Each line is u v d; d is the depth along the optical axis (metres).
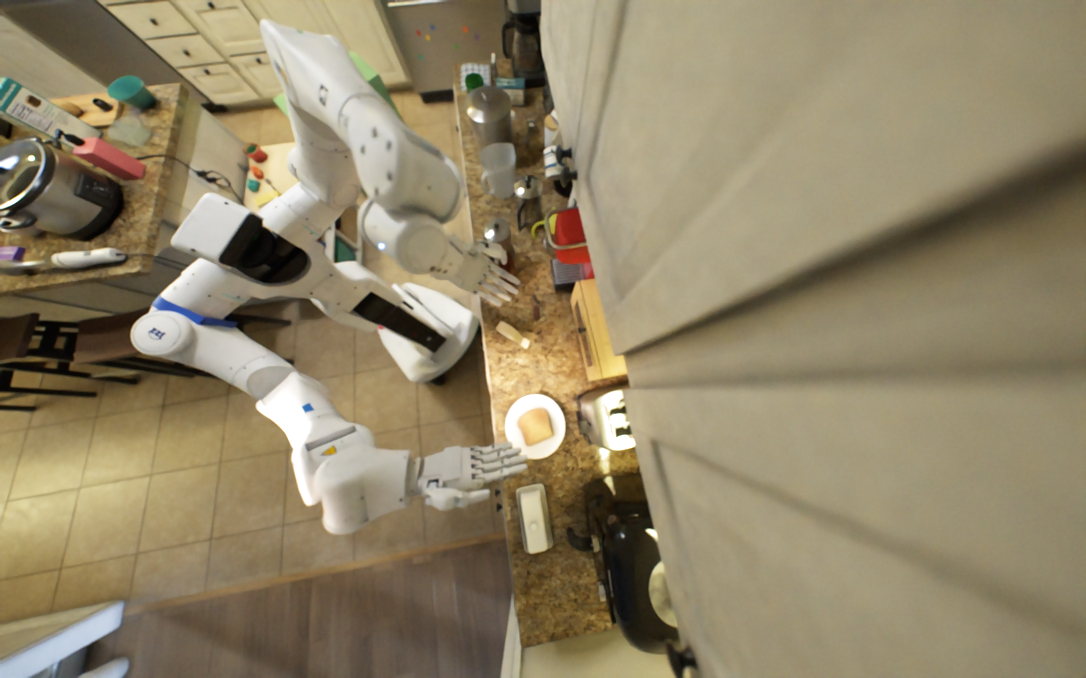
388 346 1.461
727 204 0.141
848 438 0.102
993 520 0.071
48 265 0.946
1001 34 0.059
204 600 1.483
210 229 0.460
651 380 0.317
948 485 0.078
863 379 0.109
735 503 0.181
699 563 0.238
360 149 0.272
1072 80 0.053
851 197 0.090
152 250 1.031
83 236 0.994
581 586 0.752
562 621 0.732
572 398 0.880
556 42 0.449
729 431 0.169
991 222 0.074
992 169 0.063
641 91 0.207
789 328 0.137
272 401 0.512
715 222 0.152
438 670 1.414
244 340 0.567
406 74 2.276
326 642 1.440
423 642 1.442
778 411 0.131
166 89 1.206
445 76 2.181
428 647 1.437
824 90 0.093
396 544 1.554
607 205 0.320
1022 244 0.070
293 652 1.429
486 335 0.931
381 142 0.255
